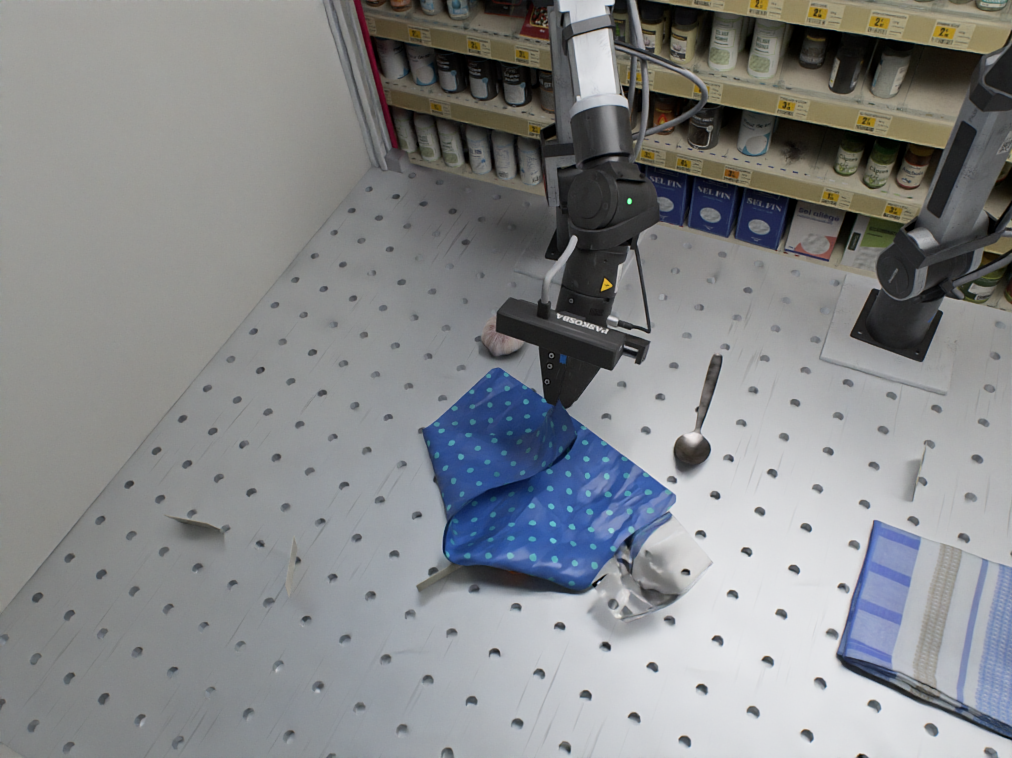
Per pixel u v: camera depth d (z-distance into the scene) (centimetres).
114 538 92.9
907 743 72.6
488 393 99.7
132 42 81.4
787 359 98.7
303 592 86.7
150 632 85.7
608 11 75.3
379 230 119.4
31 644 86.2
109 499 96.1
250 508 93.5
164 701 81.2
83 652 85.1
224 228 102.0
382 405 100.4
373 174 127.2
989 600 78.0
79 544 92.9
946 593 78.9
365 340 107.0
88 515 95.0
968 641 76.2
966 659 75.2
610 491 90.1
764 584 82.5
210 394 104.1
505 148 193.3
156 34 83.7
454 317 107.9
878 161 150.5
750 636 79.5
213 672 82.5
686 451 92.1
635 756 74.1
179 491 95.8
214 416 101.9
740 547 85.1
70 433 89.6
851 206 157.8
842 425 92.5
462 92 187.3
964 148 74.9
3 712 82.1
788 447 91.5
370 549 89.0
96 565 91.0
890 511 85.8
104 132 81.6
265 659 82.8
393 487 93.4
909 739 72.8
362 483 94.1
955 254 84.2
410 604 84.8
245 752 77.6
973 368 95.4
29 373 82.4
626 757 74.2
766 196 168.6
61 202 79.6
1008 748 71.6
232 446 98.9
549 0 78.3
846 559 83.2
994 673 74.0
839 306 101.7
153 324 96.0
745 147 163.4
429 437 93.7
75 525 94.4
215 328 106.3
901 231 84.1
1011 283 162.4
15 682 83.9
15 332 79.5
